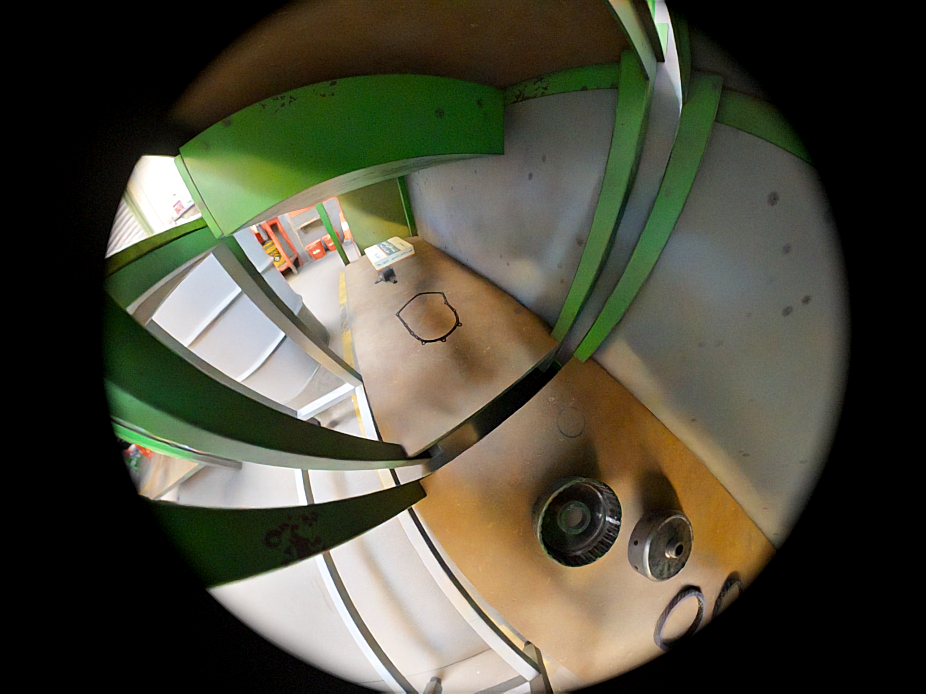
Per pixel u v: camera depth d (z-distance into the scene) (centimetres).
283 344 52.1
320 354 36.5
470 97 15.5
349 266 100.5
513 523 21.9
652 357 29.6
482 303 63.9
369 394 42.0
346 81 6.7
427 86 11.8
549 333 52.9
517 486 27.0
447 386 43.4
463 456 32.0
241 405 6.3
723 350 14.5
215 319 23.4
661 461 23.0
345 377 46.3
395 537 29.4
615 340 37.7
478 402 40.2
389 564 22.6
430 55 8.6
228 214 7.5
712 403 17.3
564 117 18.5
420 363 48.4
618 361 39.1
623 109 9.3
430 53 8.2
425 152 19.6
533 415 37.0
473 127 19.8
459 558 17.2
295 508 5.5
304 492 26.1
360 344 54.1
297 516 5.1
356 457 17.4
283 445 8.4
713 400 17.1
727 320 13.1
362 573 18.5
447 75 14.4
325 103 7.5
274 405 34.4
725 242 10.0
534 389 62.5
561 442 32.0
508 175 38.1
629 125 10.5
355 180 27.4
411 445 33.6
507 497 25.6
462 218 67.2
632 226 22.6
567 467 28.2
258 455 6.3
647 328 28.7
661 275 22.0
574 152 22.4
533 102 19.7
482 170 43.6
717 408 16.2
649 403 33.4
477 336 53.8
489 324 56.8
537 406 38.4
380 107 11.5
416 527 25.5
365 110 10.9
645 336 29.8
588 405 36.7
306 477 30.6
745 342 10.4
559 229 36.6
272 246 132.6
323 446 13.2
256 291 18.9
